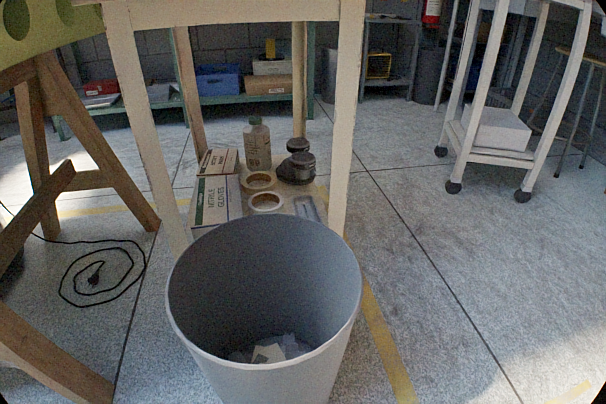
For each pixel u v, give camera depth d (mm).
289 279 683
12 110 2265
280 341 788
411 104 2430
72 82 2261
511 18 2153
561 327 784
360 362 742
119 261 1025
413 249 1071
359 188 1402
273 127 2026
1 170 1598
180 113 2282
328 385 506
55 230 1108
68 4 630
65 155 1730
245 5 426
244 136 970
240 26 2274
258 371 360
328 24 2368
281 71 2246
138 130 498
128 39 419
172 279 468
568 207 1266
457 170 1281
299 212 840
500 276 957
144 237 1129
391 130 1974
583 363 682
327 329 674
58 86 811
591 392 604
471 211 1251
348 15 452
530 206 1276
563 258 1010
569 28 1679
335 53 2182
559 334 767
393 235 1134
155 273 984
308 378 411
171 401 658
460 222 1192
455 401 650
